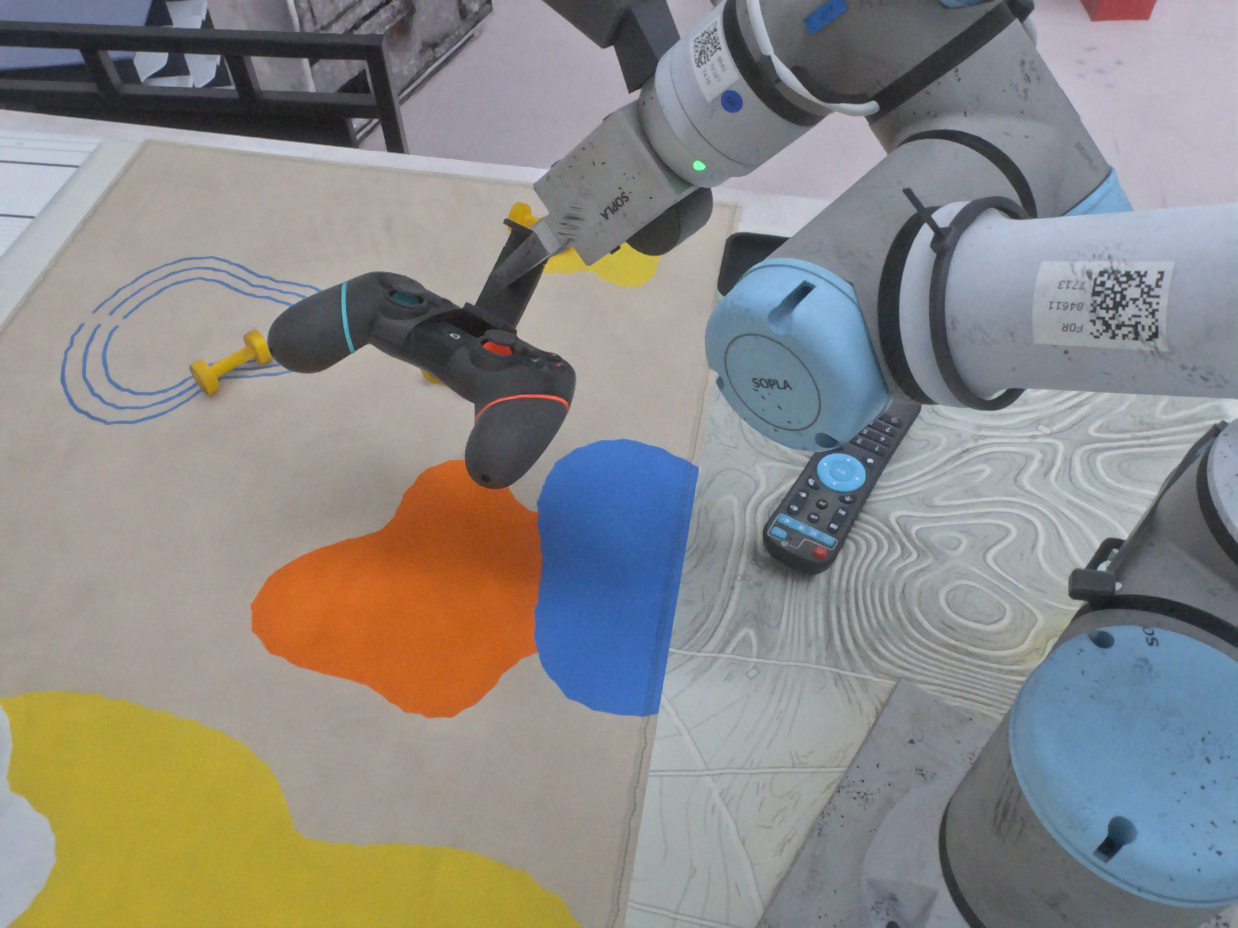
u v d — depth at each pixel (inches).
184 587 24.85
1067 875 13.67
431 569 25.14
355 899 20.43
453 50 106.56
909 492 26.55
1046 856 13.83
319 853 20.98
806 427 13.39
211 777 21.96
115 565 25.24
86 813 21.51
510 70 107.27
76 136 36.22
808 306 12.49
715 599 24.62
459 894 20.47
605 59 108.48
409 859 20.90
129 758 22.23
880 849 19.31
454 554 25.38
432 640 23.94
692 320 30.42
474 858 20.90
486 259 32.12
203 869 20.80
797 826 21.30
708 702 23.00
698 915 20.24
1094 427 27.86
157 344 29.88
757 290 12.84
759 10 15.54
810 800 21.63
